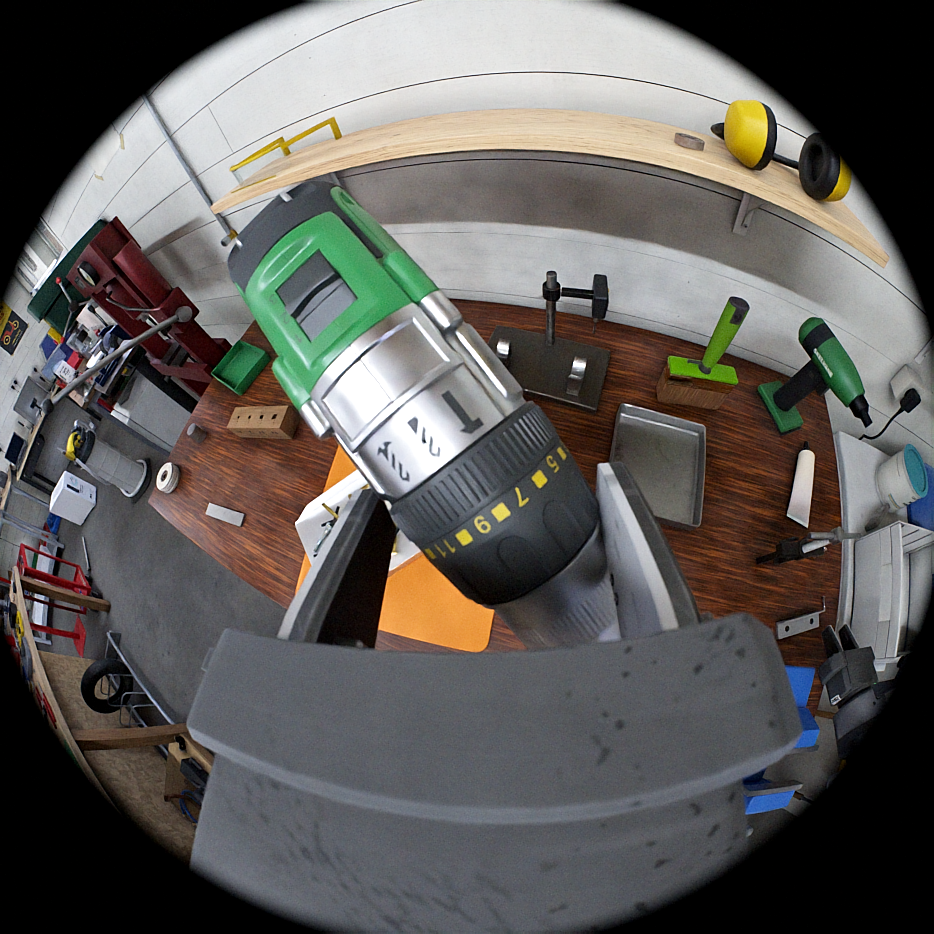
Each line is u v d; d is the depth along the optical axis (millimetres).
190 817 724
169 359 843
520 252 548
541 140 221
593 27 149
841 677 200
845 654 214
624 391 541
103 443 1579
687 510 441
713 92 164
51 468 2265
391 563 489
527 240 519
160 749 1092
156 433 1723
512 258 566
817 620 311
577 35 169
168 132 325
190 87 231
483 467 81
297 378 87
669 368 459
